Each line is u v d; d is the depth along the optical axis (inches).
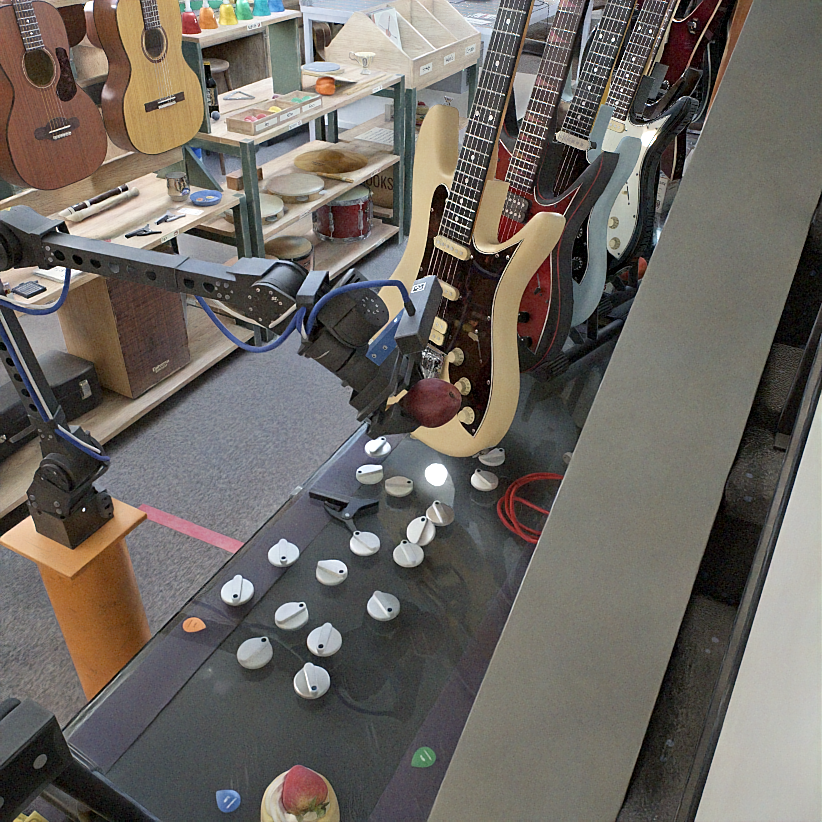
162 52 98.73
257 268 37.78
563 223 39.28
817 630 11.32
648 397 33.53
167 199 113.10
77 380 104.54
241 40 200.36
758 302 34.23
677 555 30.50
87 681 60.71
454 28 171.59
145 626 61.24
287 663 38.38
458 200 42.07
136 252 39.68
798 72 38.98
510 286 40.85
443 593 42.11
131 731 35.20
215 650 38.90
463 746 29.35
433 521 45.00
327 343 37.69
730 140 38.18
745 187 36.86
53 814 32.17
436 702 36.65
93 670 59.47
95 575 54.17
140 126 98.83
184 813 32.41
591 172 46.27
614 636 29.77
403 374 39.09
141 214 108.49
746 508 30.87
